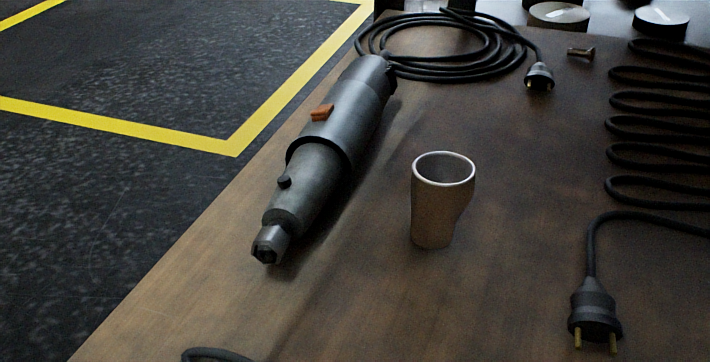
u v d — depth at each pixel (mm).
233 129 1039
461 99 719
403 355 429
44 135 1022
